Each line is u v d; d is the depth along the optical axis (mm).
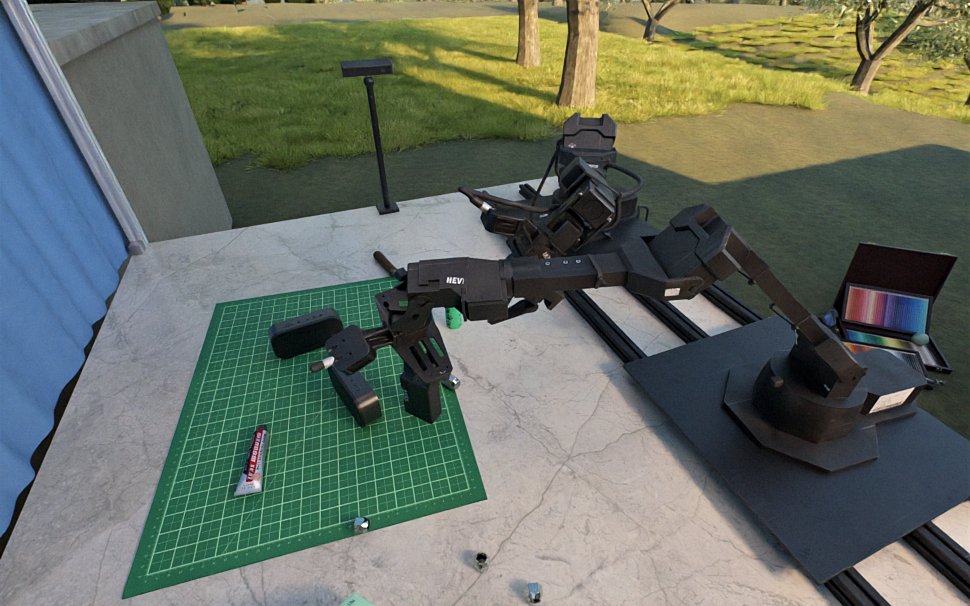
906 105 5651
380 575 564
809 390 648
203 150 2842
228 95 5802
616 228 1210
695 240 511
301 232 1273
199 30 10661
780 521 580
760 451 662
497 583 556
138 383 820
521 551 586
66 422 752
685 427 696
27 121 883
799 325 583
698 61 7487
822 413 633
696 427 696
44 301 803
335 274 1103
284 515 622
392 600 542
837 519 582
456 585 555
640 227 1215
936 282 2187
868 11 8968
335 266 1131
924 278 2196
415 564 574
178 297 1029
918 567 570
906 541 592
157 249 1200
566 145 845
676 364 804
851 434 675
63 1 8117
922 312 2201
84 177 1046
